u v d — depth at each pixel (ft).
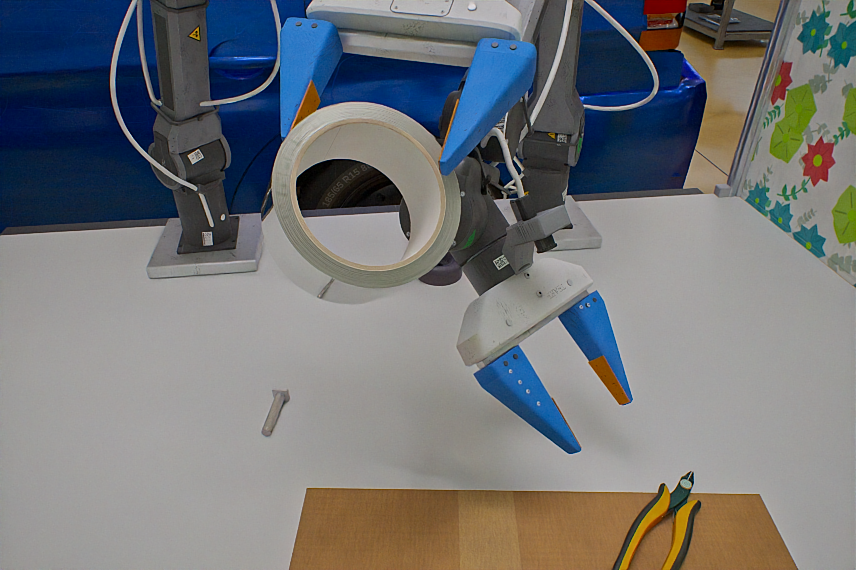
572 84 2.556
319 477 1.796
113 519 1.675
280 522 1.670
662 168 5.294
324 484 1.775
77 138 4.477
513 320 1.583
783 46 2.942
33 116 4.379
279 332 2.363
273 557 1.584
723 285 2.654
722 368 2.205
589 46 4.653
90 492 1.747
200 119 2.453
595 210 3.244
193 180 2.596
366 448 1.888
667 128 5.085
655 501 1.677
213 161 2.619
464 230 1.466
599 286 2.642
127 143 4.533
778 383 2.141
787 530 1.659
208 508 1.706
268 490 1.757
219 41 4.250
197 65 2.336
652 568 1.553
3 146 4.454
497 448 1.891
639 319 2.447
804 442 1.918
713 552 1.591
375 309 2.492
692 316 2.465
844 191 2.668
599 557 1.577
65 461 1.839
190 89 2.365
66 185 4.675
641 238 2.995
